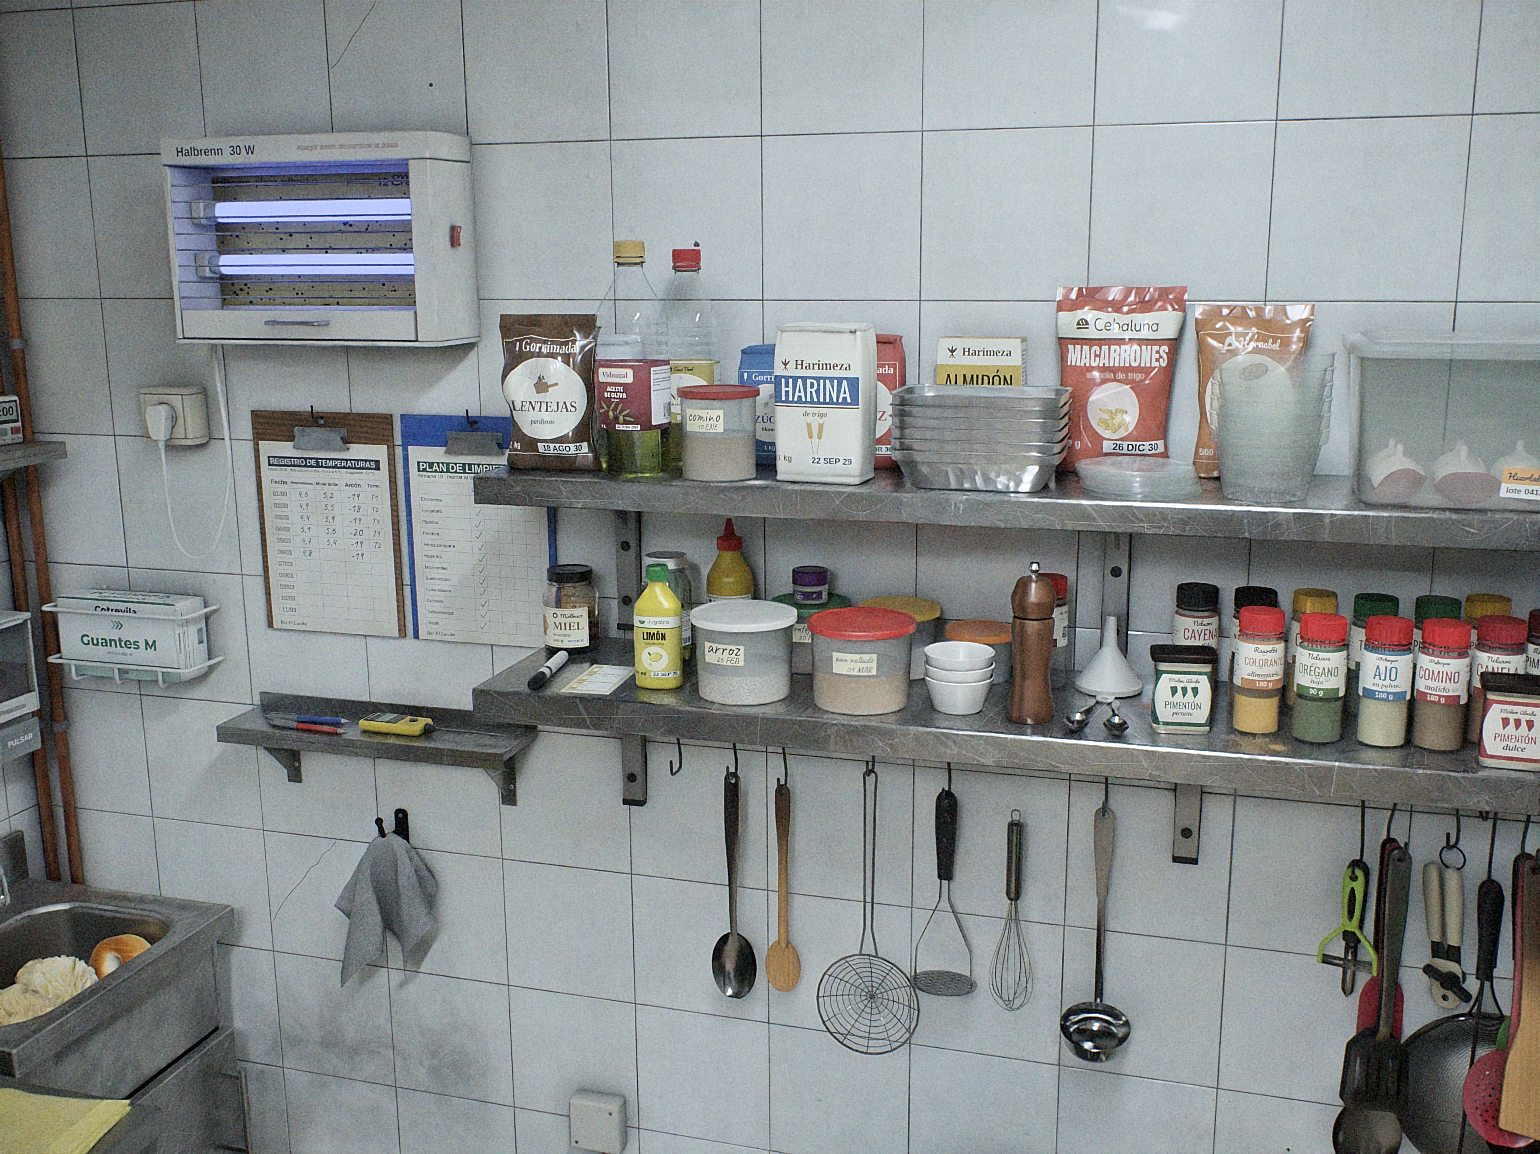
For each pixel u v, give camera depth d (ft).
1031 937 6.582
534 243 6.591
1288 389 5.103
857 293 6.222
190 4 6.839
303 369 7.057
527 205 6.565
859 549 6.446
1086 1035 6.486
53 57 7.104
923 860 6.654
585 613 6.533
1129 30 5.714
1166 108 5.733
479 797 7.258
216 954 7.677
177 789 7.781
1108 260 5.908
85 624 7.423
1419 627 5.545
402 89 6.624
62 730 7.823
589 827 7.114
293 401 7.108
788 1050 7.049
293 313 6.554
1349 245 5.645
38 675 7.894
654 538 6.713
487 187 6.602
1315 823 6.122
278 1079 7.982
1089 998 6.561
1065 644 5.992
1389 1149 6.226
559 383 5.980
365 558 7.144
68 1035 6.534
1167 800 6.280
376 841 7.240
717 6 6.148
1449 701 5.175
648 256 6.452
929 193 6.054
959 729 5.522
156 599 7.346
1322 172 5.621
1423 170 5.522
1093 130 5.827
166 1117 7.268
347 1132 7.920
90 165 7.167
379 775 7.401
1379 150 5.550
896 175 6.078
